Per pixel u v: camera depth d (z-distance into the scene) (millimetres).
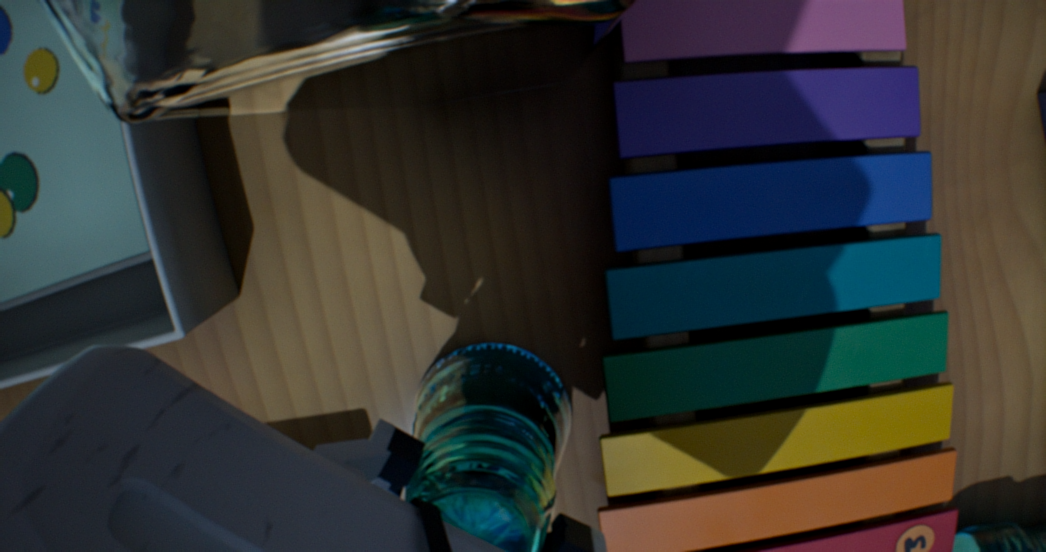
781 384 241
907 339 243
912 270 235
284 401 242
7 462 77
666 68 211
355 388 244
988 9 231
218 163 214
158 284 220
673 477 247
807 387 243
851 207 226
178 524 97
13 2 175
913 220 230
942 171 248
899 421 252
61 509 78
